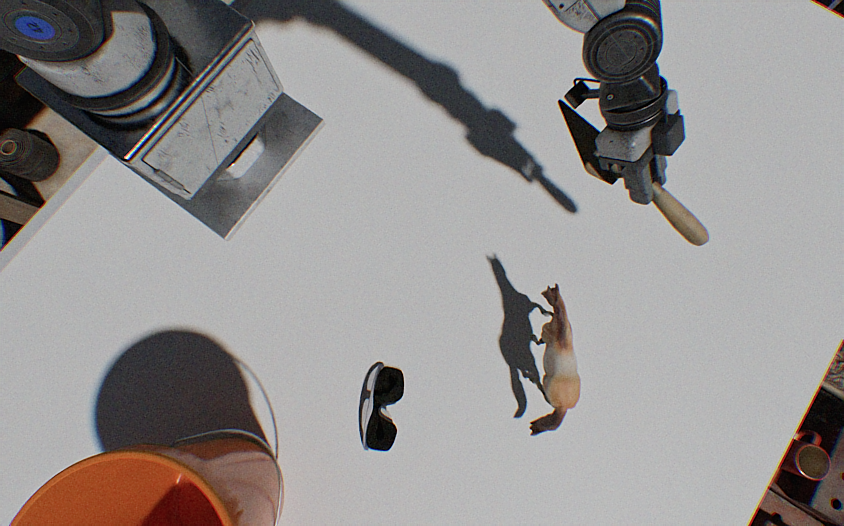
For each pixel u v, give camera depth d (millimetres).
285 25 889
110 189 818
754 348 751
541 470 713
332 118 845
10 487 713
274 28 887
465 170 821
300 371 748
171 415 734
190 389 743
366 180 819
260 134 783
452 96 853
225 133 682
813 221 797
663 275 778
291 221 803
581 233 795
